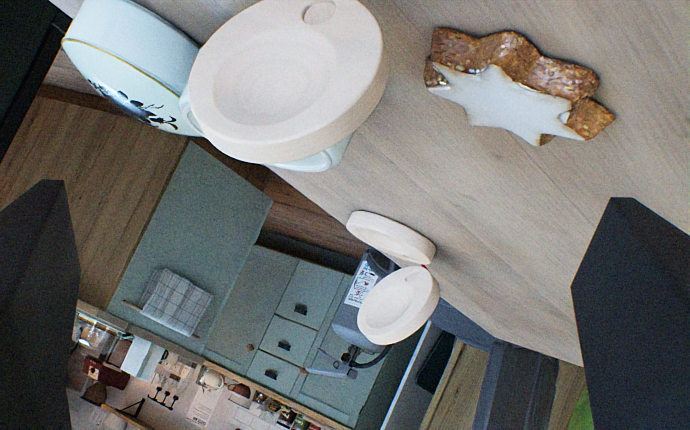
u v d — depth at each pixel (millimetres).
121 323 3774
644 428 61
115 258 3792
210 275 4074
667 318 58
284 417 5658
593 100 284
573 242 431
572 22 248
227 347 5589
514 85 275
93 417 6871
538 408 2393
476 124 316
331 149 335
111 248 3830
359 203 544
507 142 348
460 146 375
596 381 69
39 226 61
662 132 287
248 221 4156
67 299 69
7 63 2511
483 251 521
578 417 500
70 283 70
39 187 66
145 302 3826
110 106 4257
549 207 398
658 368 59
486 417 2209
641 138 297
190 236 3944
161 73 389
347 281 5229
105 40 383
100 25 384
